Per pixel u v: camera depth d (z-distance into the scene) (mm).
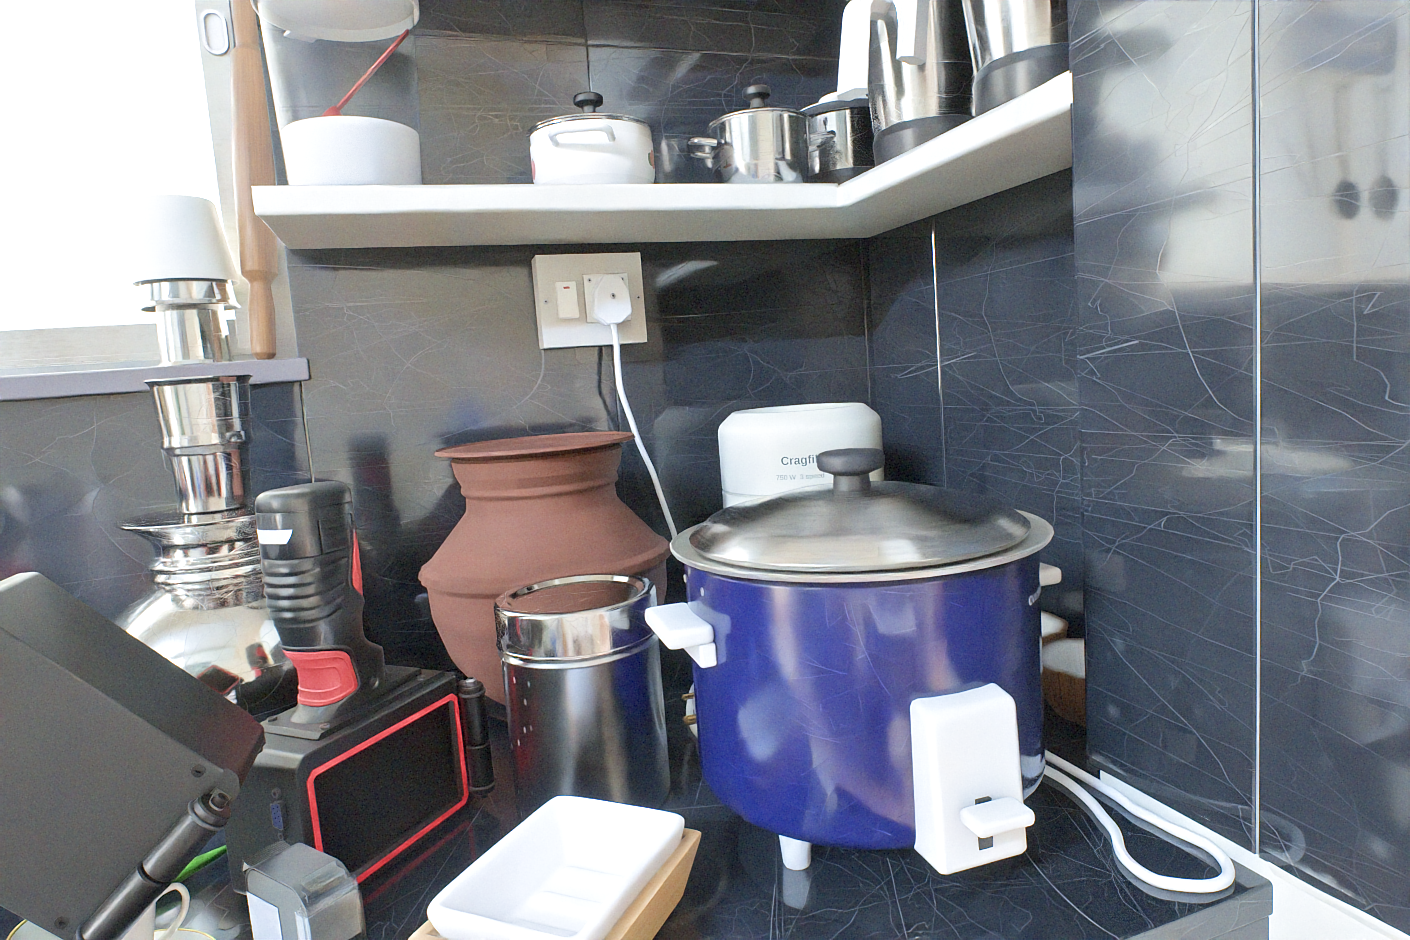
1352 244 365
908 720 427
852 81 678
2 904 353
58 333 819
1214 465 441
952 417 873
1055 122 545
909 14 648
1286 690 416
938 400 893
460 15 824
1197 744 470
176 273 764
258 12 709
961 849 416
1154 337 468
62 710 354
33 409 736
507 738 691
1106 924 415
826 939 420
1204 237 432
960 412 859
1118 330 492
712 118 917
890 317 964
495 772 631
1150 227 463
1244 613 434
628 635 532
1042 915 426
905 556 425
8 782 350
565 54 861
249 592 632
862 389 1005
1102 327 503
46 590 395
